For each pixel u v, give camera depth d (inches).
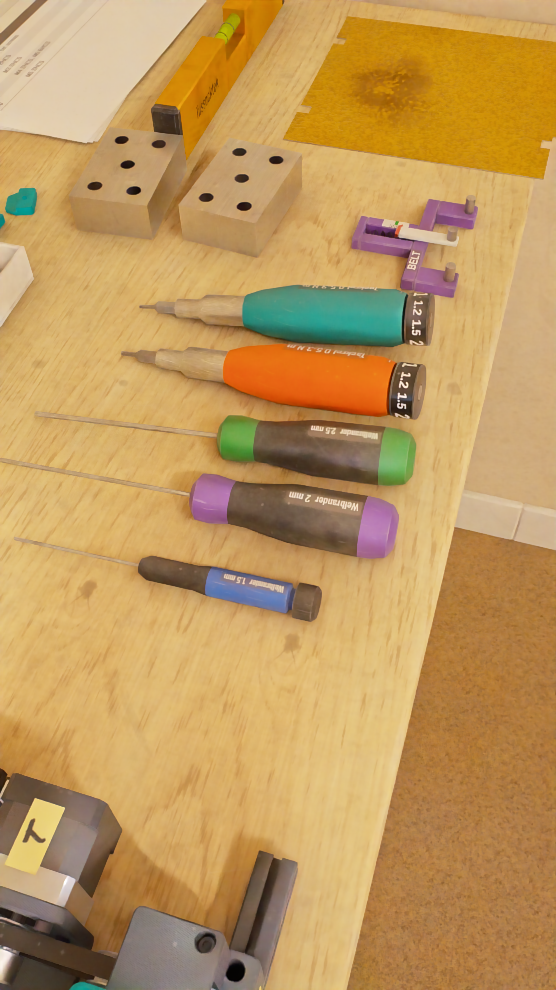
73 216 22.90
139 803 14.07
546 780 43.23
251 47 27.13
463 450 18.08
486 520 50.52
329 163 23.98
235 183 21.89
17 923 11.29
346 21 28.41
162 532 17.08
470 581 49.84
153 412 18.89
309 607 15.44
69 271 21.64
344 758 14.41
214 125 25.18
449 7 29.96
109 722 14.87
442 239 21.32
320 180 23.54
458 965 38.63
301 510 16.08
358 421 18.60
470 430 18.39
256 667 15.38
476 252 21.68
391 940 39.27
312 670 15.33
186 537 17.00
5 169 24.18
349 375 17.58
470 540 51.44
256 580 15.79
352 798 14.03
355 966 38.70
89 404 19.07
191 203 21.46
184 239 22.23
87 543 16.98
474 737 44.57
